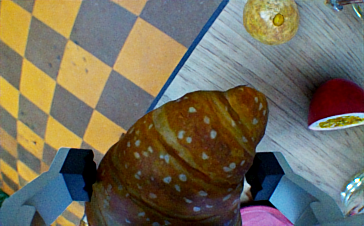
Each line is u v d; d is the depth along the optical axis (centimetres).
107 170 8.7
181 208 7.8
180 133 7.8
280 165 9.0
